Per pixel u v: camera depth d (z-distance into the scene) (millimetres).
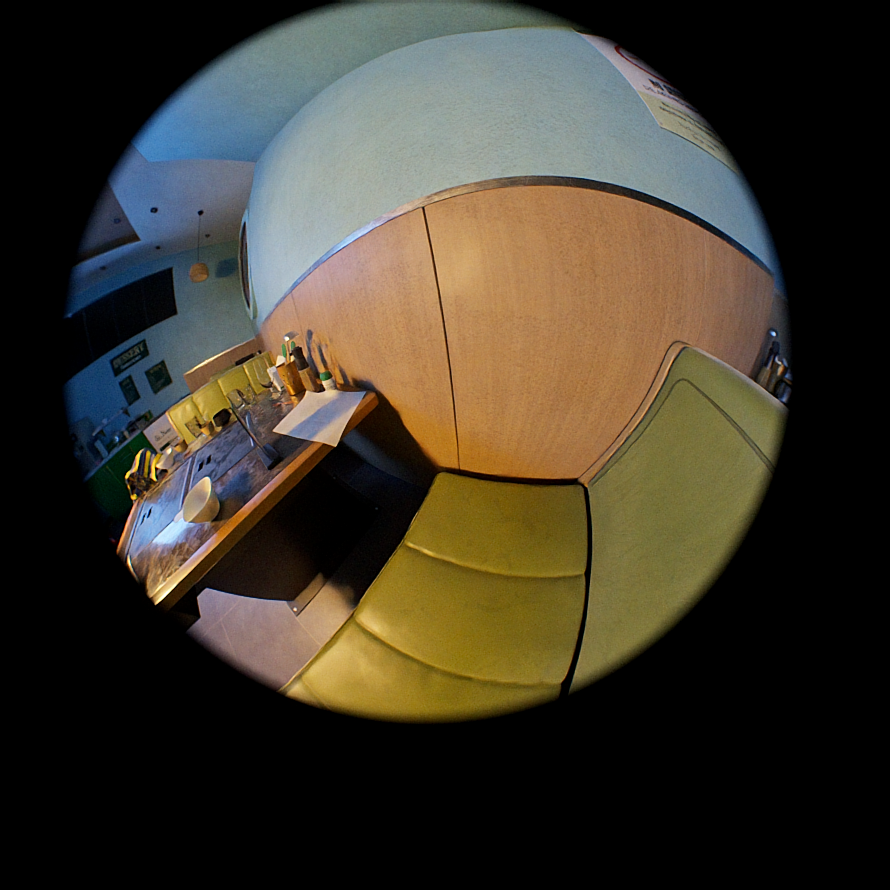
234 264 1366
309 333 558
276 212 404
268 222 465
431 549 234
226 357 1514
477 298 260
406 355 379
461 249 233
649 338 114
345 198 273
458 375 341
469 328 289
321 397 479
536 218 156
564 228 142
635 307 119
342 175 237
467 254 233
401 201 240
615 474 149
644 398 142
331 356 538
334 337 481
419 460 592
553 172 102
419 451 554
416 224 240
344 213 297
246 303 1509
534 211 152
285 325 673
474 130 101
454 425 412
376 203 259
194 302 769
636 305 117
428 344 341
